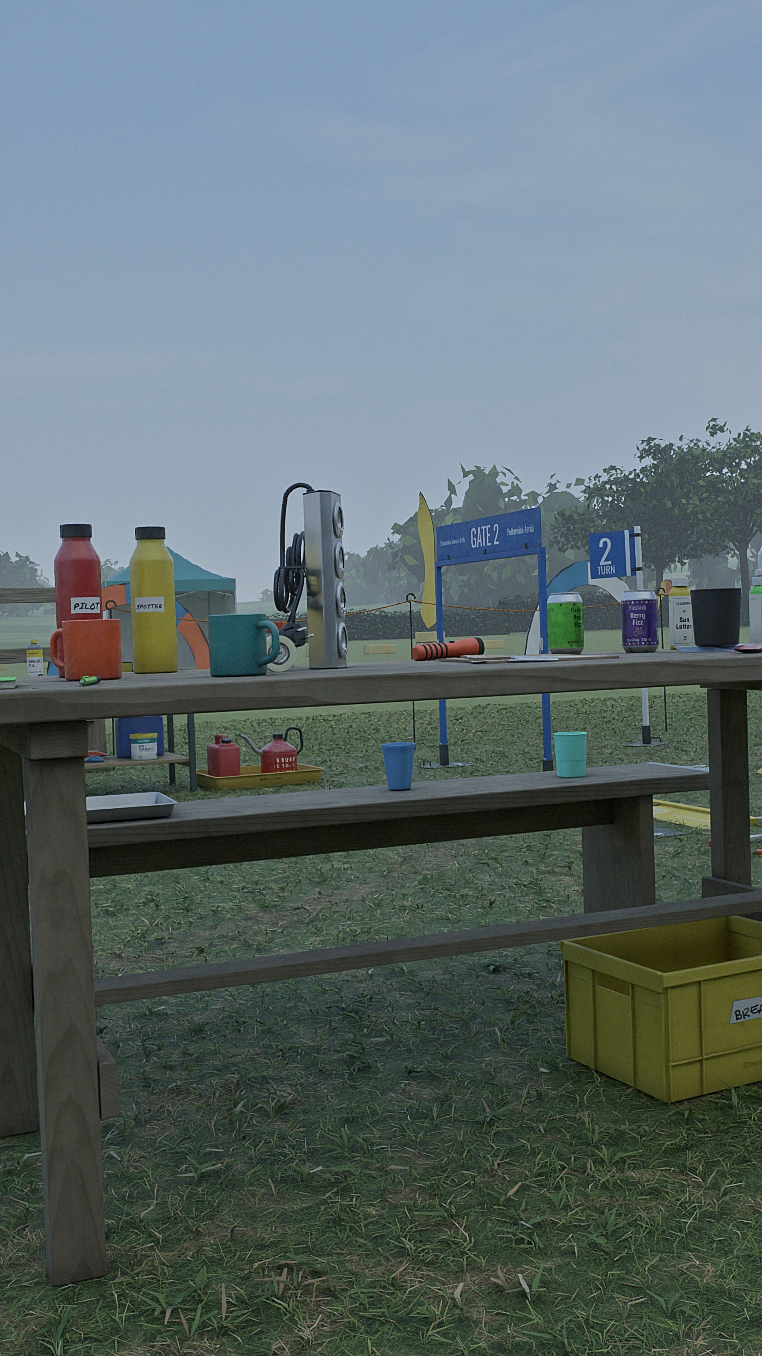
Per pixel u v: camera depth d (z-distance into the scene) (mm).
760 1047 2291
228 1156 2050
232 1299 1607
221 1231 1792
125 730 6957
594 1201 1845
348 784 7008
